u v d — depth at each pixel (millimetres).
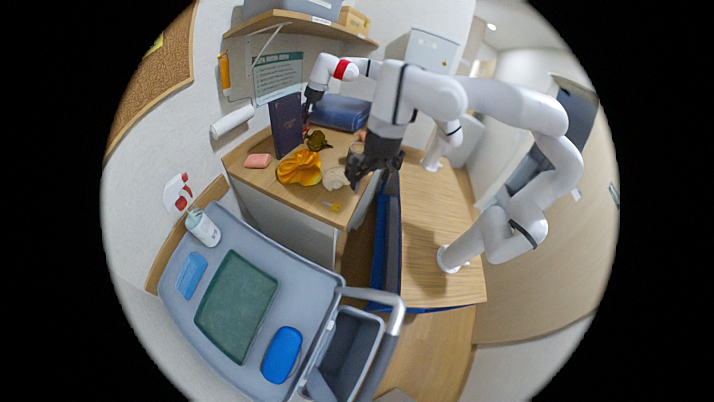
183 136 225
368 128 279
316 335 262
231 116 336
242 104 388
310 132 649
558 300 242
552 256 442
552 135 121
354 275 1115
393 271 927
